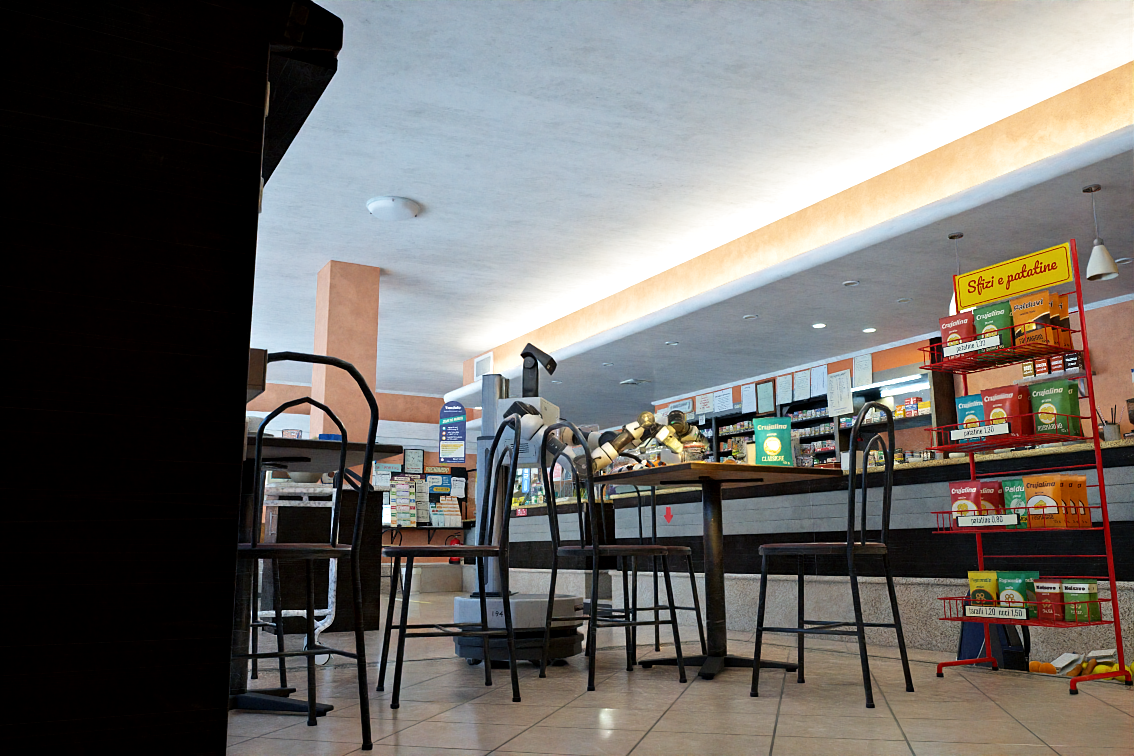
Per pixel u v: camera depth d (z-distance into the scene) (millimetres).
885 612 5508
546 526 9475
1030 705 2515
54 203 846
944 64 4622
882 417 8460
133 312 865
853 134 5405
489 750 2014
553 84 4811
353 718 2411
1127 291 6738
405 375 12635
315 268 7883
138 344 863
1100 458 2973
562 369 9498
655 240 7235
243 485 2599
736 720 2350
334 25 1024
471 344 10790
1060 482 2938
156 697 819
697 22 4251
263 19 982
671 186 6167
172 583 843
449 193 6263
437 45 4431
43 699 775
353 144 5500
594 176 5996
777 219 6790
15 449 796
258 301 8896
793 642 5759
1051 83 4809
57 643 787
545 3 4097
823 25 4277
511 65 4620
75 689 788
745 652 3943
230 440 891
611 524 8981
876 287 6611
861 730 2199
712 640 3373
